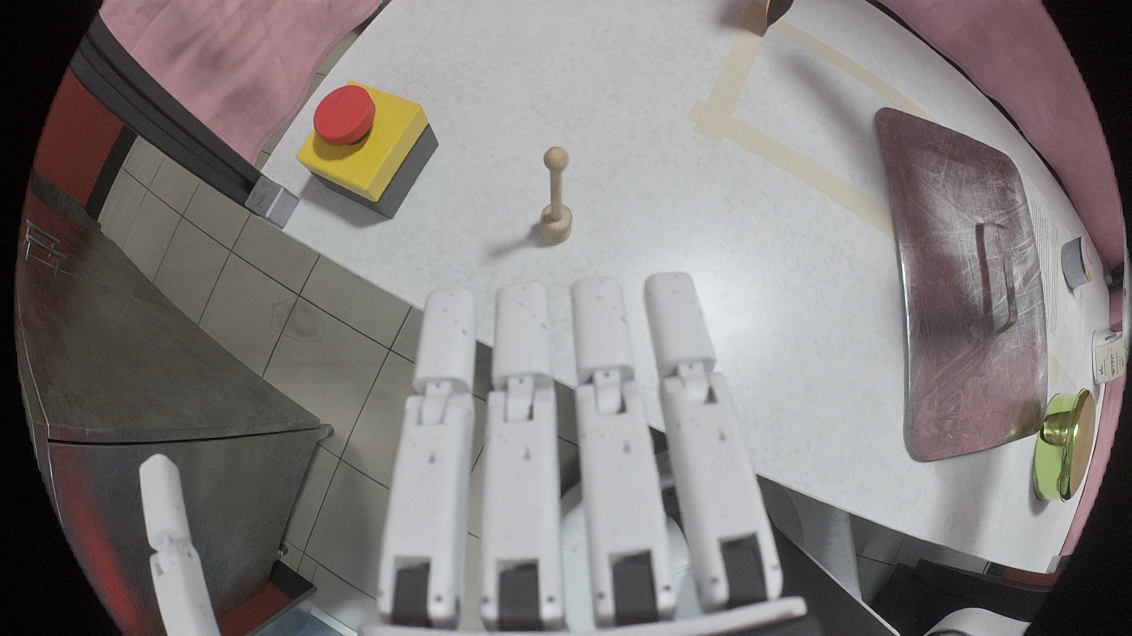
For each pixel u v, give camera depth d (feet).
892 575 3.048
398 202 1.017
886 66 1.187
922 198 1.081
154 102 0.538
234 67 0.792
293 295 3.499
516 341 0.366
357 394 3.374
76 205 2.997
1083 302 1.073
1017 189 1.114
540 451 0.298
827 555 2.071
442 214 1.037
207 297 3.467
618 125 1.091
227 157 0.818
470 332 0.386
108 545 0.876
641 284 1.019
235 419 1.905
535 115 1.090
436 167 1.058
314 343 3.434
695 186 1.067
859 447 0.962
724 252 1.039
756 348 1.001
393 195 0.979
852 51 1.187
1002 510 0.921
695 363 0.353
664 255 1.033
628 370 0.355
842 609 1.025
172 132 0.640
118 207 3.617
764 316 1.014
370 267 1.010
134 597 0.987
